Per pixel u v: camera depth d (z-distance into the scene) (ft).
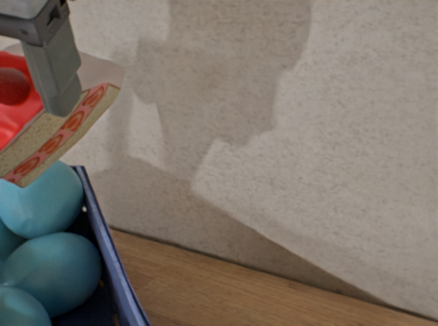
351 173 2.632
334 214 2.701
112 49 2.879
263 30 2.617
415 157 2.527
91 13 2.873
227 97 2.742
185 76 2.787
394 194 2.592
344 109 2.579
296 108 2.647
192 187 2.906
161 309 2.634
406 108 2.494
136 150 2.962
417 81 2.456
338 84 2.563
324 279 2.788
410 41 2.431
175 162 2.906
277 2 2.570
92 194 2.632
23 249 2.519
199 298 2.685
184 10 2.716
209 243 2.946
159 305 2.652
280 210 2.782
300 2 2.539
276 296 2.698
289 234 2.795
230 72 2.710
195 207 2.926
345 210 2.680
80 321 2.555
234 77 2.709
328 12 2.510
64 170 2.627
